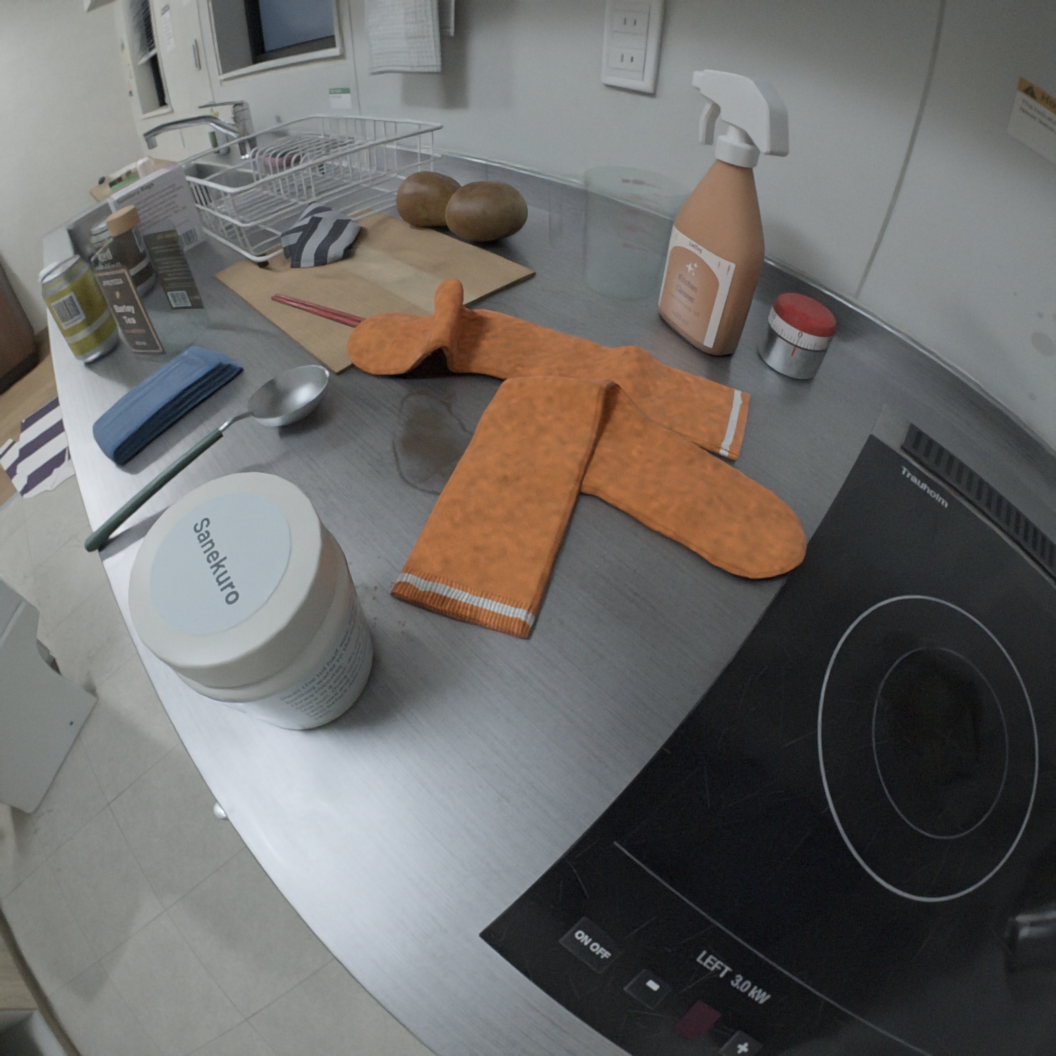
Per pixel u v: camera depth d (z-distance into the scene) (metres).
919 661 0.256
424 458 0.351
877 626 0.273
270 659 0.170
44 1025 0.402
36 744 0.828
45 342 2.124
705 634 0.279
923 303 0.364
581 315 0.458
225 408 0.388
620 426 0.360
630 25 0.360
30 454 1.556
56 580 1.227
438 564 0.296
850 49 0.248
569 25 0.404
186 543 0.185
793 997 0.157
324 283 0.496
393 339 0.405
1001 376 0.336
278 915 0.797
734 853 0.206
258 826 0.213
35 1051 0.322
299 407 0.351
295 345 0.436
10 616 0.714
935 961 0.150
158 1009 0.600
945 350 0.373
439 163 0.684
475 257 0.520
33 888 0.690
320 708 0.222
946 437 0.385
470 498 0.323
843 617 0.278
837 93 0.290
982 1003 0.119
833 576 0.295
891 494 0.335
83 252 0.986
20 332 1.760
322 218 0.532
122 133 1.769
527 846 0.215
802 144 0.352
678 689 0.261
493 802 0.228
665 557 0.308
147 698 1.049
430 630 0.280
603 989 0.170
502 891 0.203
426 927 0.191
